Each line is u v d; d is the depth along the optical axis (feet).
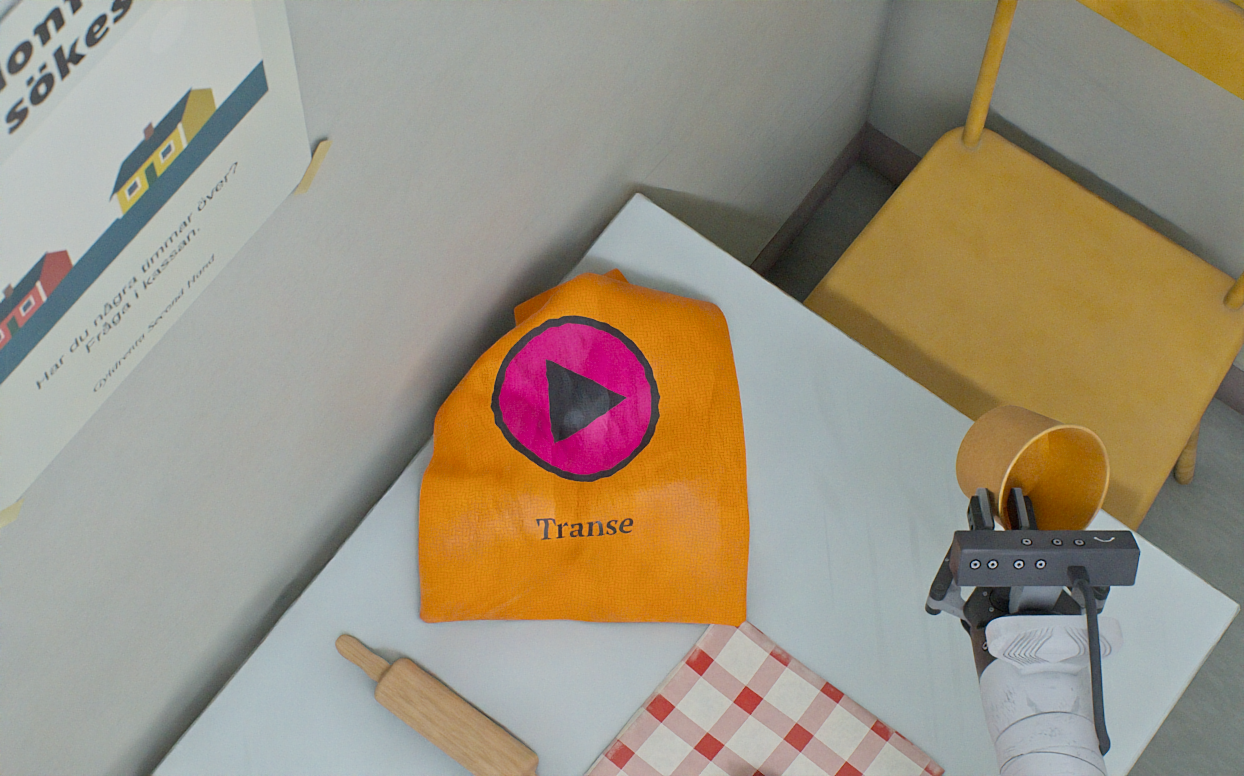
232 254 5.559
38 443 5.284
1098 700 5.847
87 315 5.122
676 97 7.756
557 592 7.161
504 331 7.674
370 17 5.473
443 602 7.105
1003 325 8.574
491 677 7.146
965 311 8.590
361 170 5.944
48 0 4.276
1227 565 9.849
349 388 6.781
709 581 7.130
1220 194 8.999
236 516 6.621
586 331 7.197
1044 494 6.638
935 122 9.851
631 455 7.118
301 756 7.055
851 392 7.479
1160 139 8.973
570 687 7.140
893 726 7.118
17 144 4.474
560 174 7.235
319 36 5.310
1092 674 5.849
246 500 6.613
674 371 7.198
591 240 7.887
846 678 7.165
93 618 6.182
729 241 9.419
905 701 7.145
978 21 9.129
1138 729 7.129
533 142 6.871
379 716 7.100
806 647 7.196
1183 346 8.559
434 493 7.053
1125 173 9.281
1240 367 9.812
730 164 8.774
